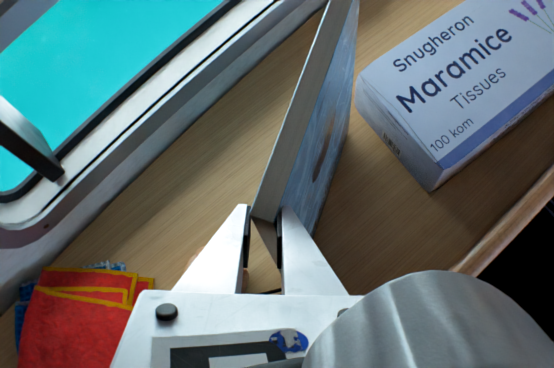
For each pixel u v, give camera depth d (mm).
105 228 462
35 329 403
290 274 179
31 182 422
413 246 431
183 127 489
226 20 462
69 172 426
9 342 433
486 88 406
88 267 446
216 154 476
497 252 376
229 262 186
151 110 438
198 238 451
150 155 479
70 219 448
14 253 417
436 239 431
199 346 116
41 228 421
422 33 429
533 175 441
